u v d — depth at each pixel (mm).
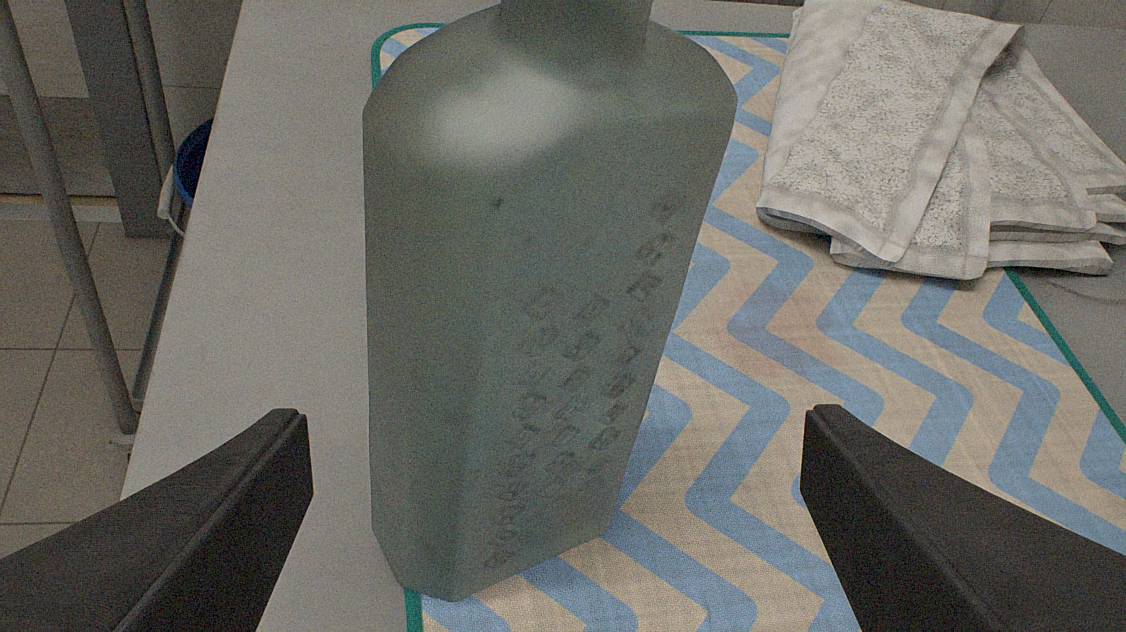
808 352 331
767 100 442
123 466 1301
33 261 1540
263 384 296
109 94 1404
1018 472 305
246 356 303
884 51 420
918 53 424
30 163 1589
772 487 289
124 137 1460
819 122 394
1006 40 433
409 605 248
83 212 1630
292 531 118
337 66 423
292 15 448
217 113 389
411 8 467
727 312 340
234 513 97
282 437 116
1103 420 326
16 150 1568
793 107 404
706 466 291
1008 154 393
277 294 323
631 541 269
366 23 452
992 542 84
